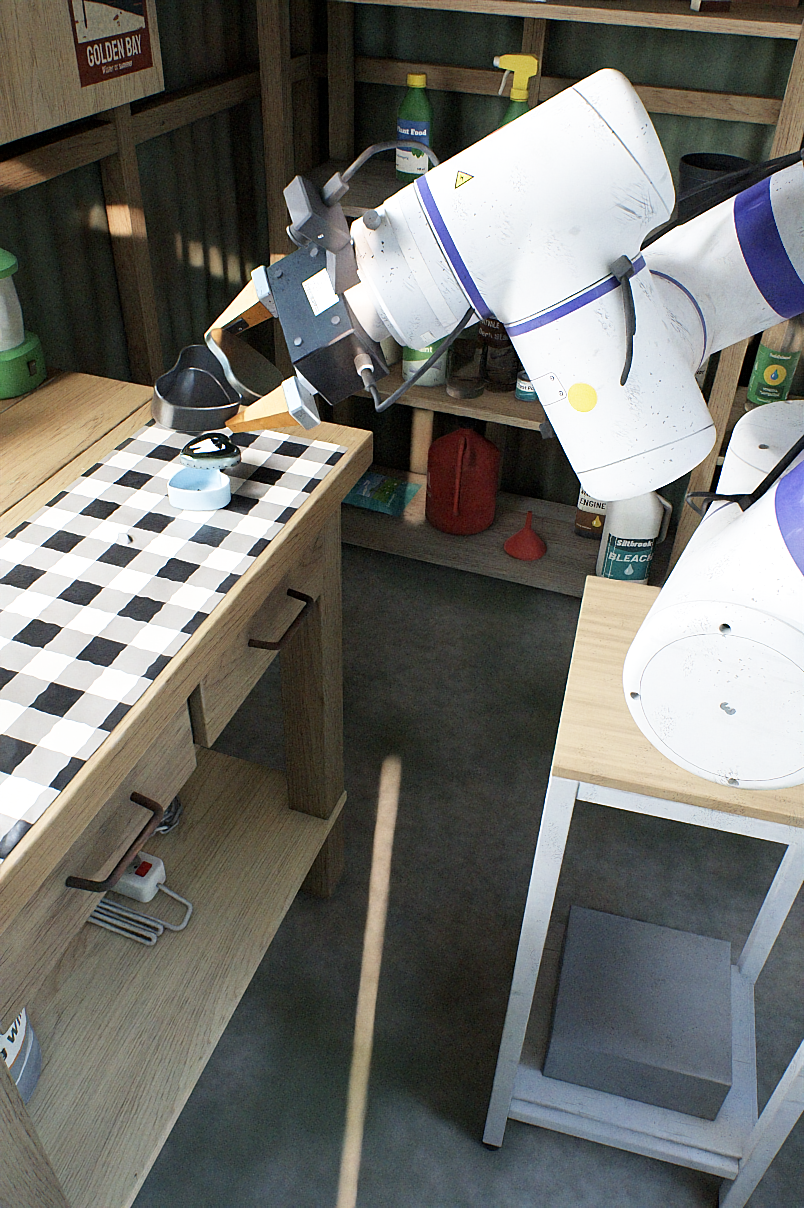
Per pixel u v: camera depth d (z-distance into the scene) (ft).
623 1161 4.484
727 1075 3.985
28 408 4.023
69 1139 3.810
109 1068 4.034
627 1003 4.222
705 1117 4.151
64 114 4.623
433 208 1.971
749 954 4.610
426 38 6.728
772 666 2.057
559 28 6.452
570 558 7.642
